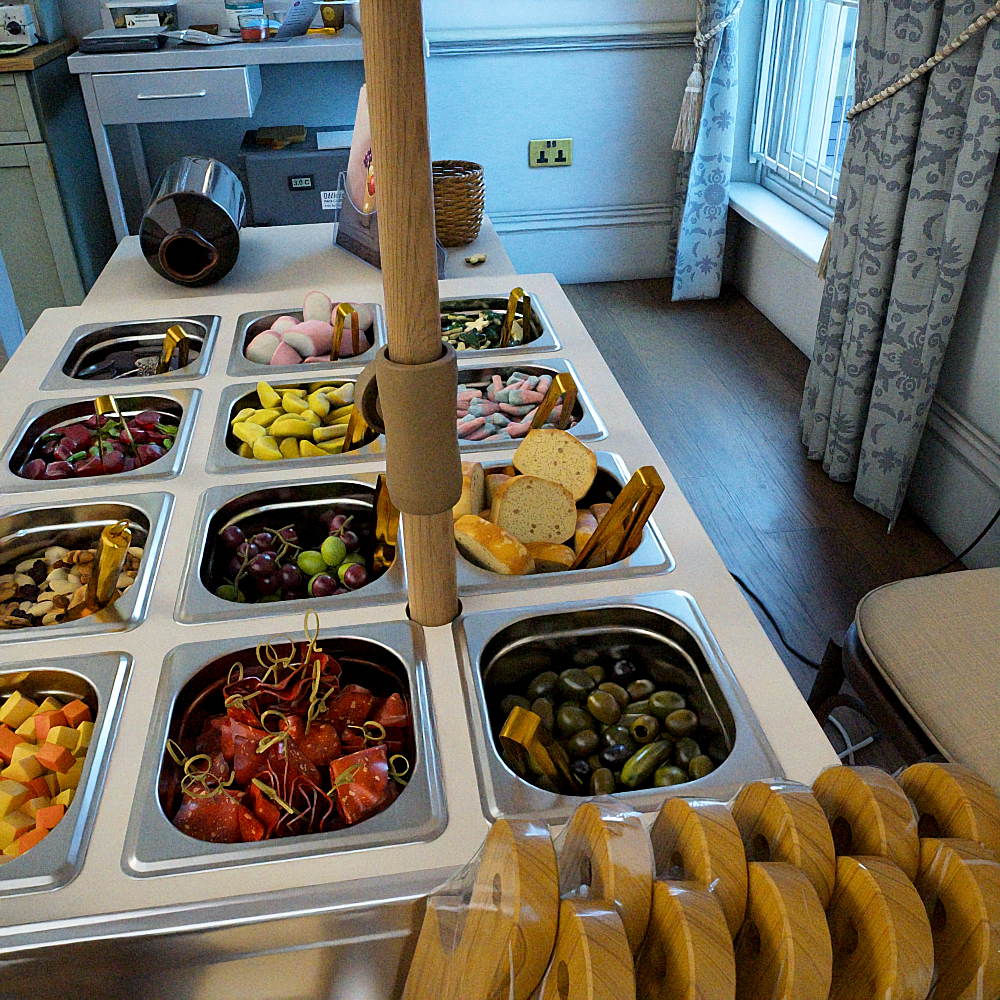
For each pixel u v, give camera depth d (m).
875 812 0.321
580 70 3.118
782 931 0.288
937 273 1.829
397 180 0.471
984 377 1.913
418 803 0.491
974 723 0.954
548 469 0.762
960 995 0.295
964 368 1.976
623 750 0.562
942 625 1.079
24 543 0.746
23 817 0.506
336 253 1.326
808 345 2.882
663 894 0.301
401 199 0.476
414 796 0.495
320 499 0.773
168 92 2.481
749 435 2.485
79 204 2.772
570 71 3.115
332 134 2.845
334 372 0.949
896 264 1.952
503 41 3.016
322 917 0.445
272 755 0.523
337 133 2.856
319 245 1.358
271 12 2.849
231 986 0.457
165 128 3.022
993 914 0.291
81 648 0.604
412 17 0.436
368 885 0.452
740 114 3.139
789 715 0.544
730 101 2.920
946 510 2.041
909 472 2.026
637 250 3.443
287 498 0.768
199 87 2.486
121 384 0.932
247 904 0.445
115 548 0.576
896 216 1.943
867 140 1.958
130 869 0.463
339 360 0.963
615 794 0.494
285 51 2.477
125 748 0.532
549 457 0.762
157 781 0.507
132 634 0.615
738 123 3.155
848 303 2.117
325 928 0.449
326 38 2.602
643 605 0.624
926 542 2.065
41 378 0.951
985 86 1.690
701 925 0.287
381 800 0.494
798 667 1.742
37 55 2.453
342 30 2.756
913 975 0.284
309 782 0.491
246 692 0.551
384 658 0.601
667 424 2.544
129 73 2.444
